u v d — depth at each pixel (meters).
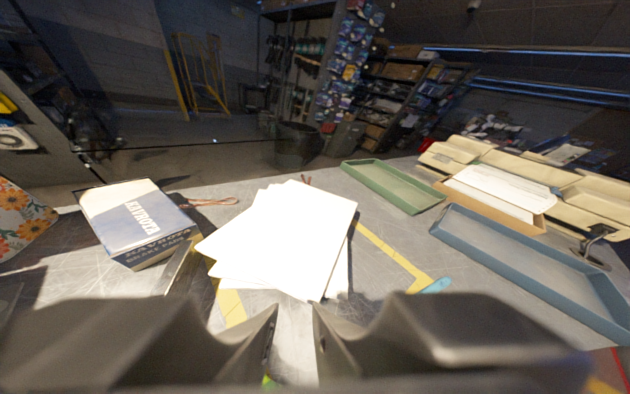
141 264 0.179
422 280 0.251
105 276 0.173
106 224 0.173
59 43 1.924
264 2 2.240
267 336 0.074
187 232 0.196
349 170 0.514
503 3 1.774
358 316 0.192
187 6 2.924
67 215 0.219
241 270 0.167
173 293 0.145
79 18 1.875
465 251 0.316
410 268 0.265
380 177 0.549
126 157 1.735
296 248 0.199
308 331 0.170
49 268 0.168
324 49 1.750
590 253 0.428
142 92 2.576
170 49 3.193
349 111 3.919
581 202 0.448
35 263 0.169
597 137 4.690
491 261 0.293
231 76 4.017
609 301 0.280
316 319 0.085
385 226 0.342
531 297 0.268
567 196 0.480
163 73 2.540
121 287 0.168
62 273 0.167
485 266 0.303
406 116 3.337
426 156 0.691
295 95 2.479
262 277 0.162
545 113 5.197
